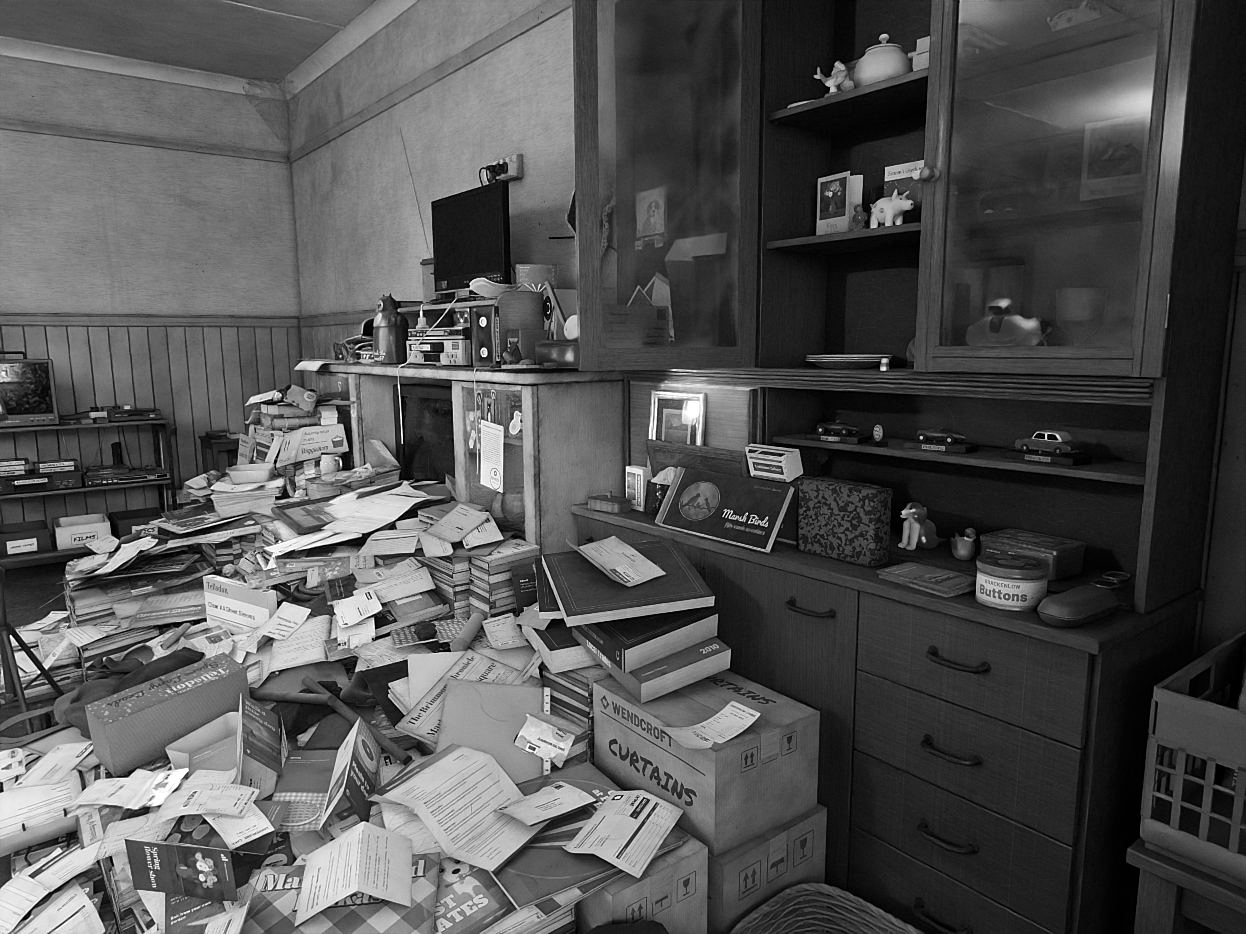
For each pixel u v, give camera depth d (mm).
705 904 1465
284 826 1533
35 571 4509
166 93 4764
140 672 2160
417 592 2303
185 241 4913
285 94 5109
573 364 2424
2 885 1881
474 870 1445
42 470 4286
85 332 4655
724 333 1911
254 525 3208
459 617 2310
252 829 1499
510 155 3211
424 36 3661
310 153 4928
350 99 4377
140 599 3079
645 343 1833
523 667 1938
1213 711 1143
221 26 4131
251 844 1495
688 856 1424
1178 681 1242
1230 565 1475
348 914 1340
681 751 1538
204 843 1510
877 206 1690
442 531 2327
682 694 1694
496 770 1583
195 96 4855
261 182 5126
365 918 1333
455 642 2000
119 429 4811
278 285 5258
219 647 2295
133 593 3034
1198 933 1566
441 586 2342
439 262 3172
